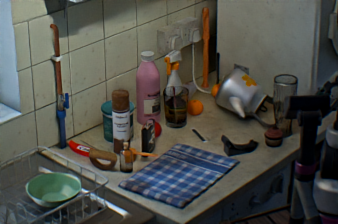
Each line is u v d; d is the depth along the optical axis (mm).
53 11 2482
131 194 2293
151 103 2675
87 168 2259
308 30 2634
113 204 2247
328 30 2645
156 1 2797
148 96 2666
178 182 2334
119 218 2187
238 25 2862
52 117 2567
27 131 2504
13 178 2411
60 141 2595
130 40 2746
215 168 2397
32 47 2444
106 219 2184
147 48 2817
